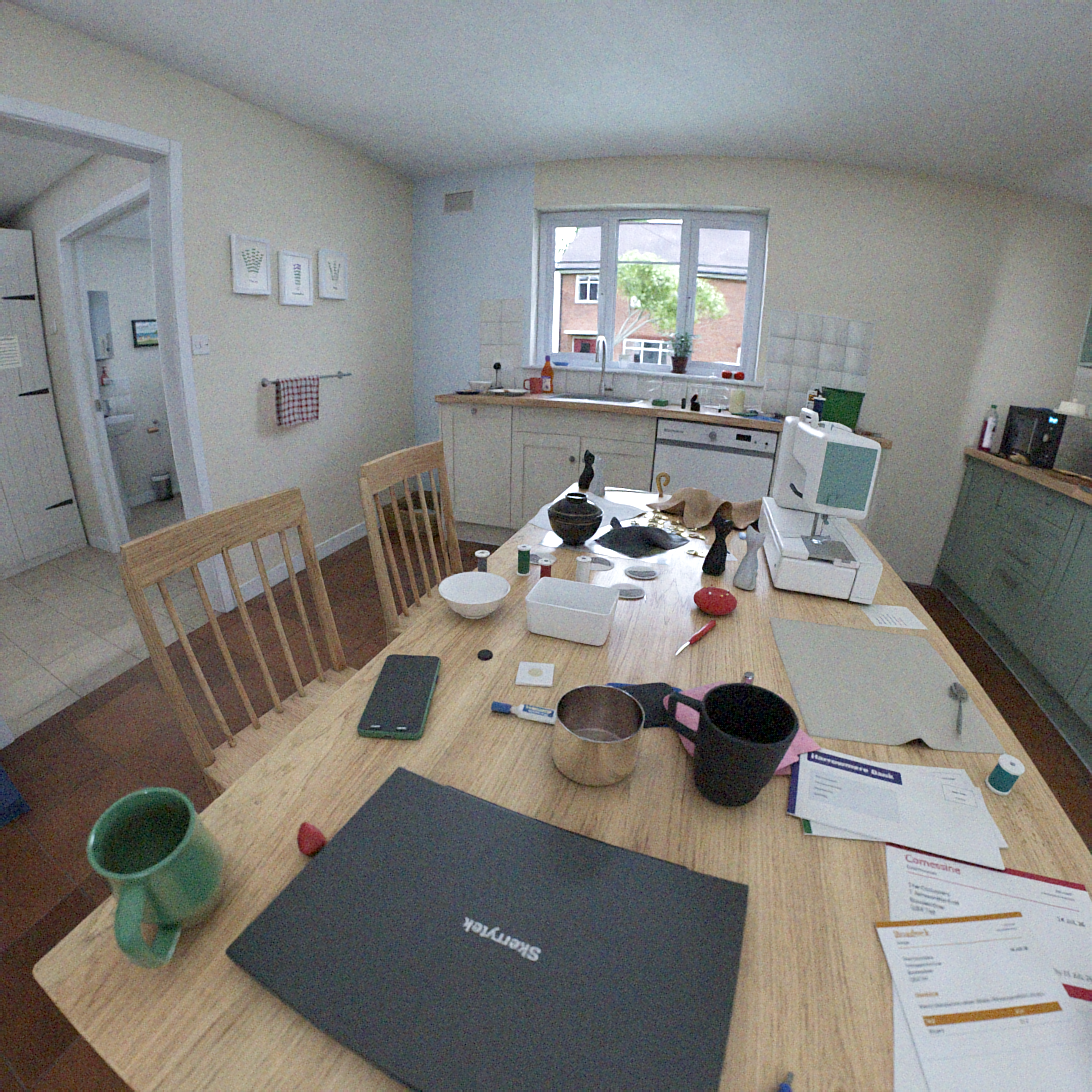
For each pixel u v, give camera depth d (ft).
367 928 0.933
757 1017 0.778
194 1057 0.643
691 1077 0.647
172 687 2.317
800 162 6.719
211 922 0.926
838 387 8.008
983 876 0.985
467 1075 0.661
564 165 8.124
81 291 7.112
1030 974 0.713
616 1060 0.688
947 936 0.855
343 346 8.567
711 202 7.561
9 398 7.127
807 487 2.650
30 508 7.969
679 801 1.382
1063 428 5.255
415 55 4.566
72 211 6.100
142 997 0.723
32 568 8.163
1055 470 5.133
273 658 6.029
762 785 1.273
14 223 6.856
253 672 5.714
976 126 4.244
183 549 2.394
